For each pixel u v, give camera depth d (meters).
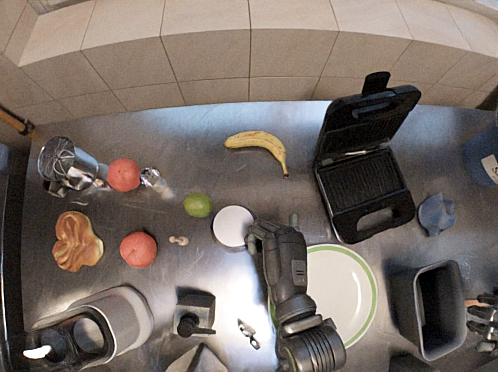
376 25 0.587
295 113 0.710
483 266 0.618
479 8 0.608
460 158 0.691
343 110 0.466
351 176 0.638
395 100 0.480
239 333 0.587
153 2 0.596
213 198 0.657
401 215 0.613
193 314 0.469
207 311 0.481
